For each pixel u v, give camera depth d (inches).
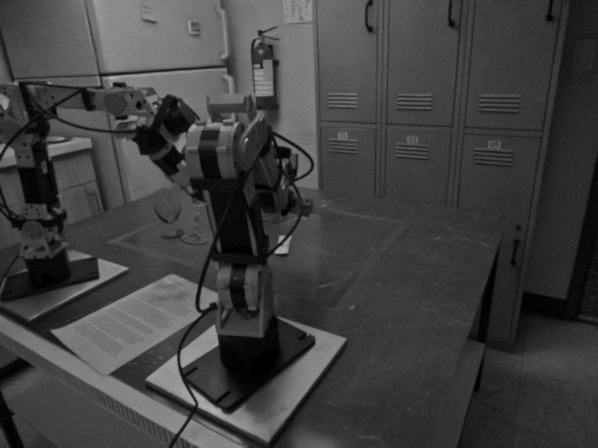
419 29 58.49
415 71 60.67
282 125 92.93
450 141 61.58
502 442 53.02
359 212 55.13
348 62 65.13
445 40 57.33
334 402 25.19
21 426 58.36
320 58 67.17
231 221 24.14
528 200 58.99
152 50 71.85
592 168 66.72
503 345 68.66
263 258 24.52
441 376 26.81
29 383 66.44
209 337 30.85
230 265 25.89
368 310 34.10
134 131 32.34
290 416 23.96
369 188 70.69
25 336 32.74
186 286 38.88
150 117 34.21
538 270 76.25
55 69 71.47
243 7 87.82
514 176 58.84
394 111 64.18
